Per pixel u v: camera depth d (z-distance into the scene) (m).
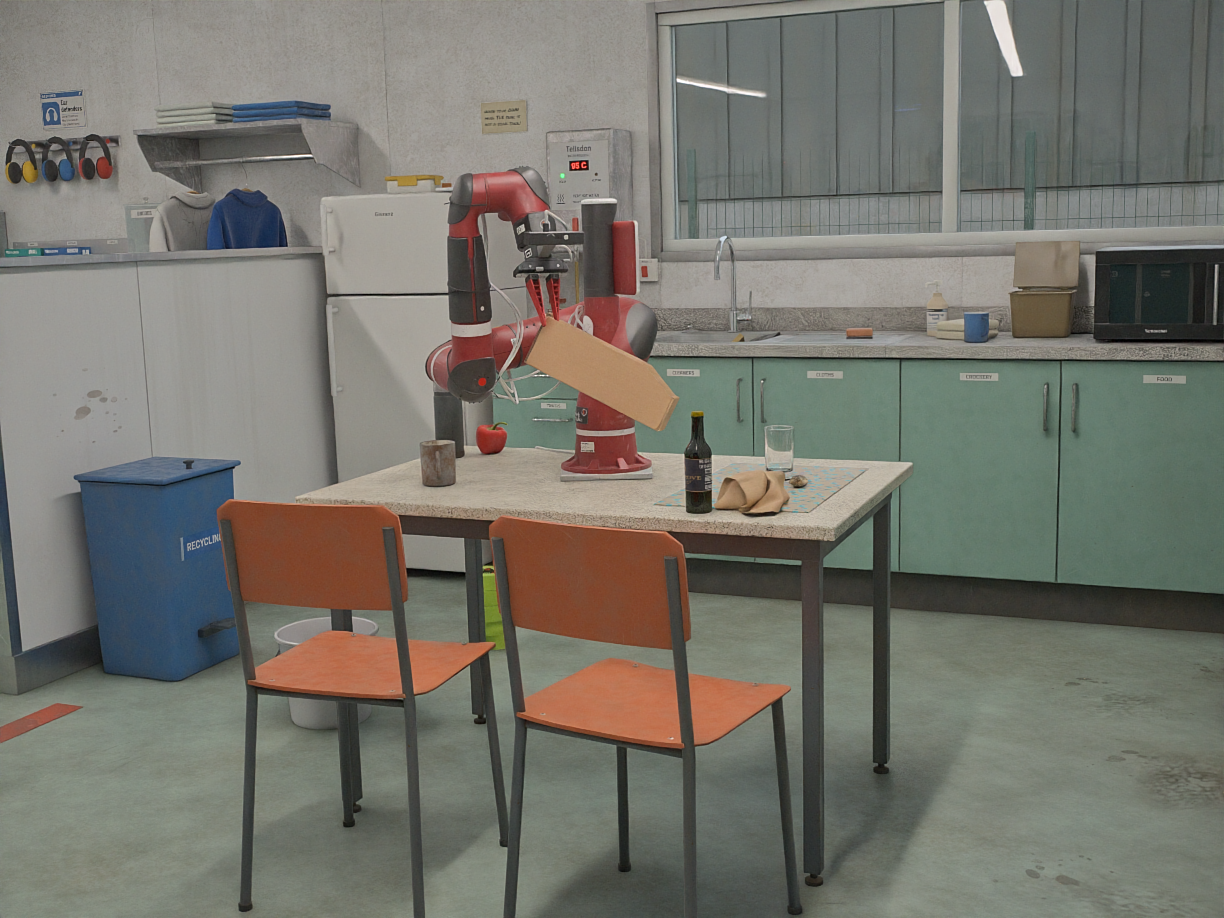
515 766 2.522
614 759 3.513
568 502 2.936
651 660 4.310
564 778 3.400
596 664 2.773
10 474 4.097
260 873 2.937
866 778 3.347
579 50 5.483
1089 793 3.222
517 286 5.627
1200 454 4.292
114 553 4.229
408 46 5.769
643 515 2.781
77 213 6.573
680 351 4.874
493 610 4.431
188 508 4.224
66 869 2.982
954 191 5.037
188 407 4.800
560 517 2.846
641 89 5.410
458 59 5.691
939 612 4.746
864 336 4.898
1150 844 2.953
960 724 3.687
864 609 4.810
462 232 2.999
